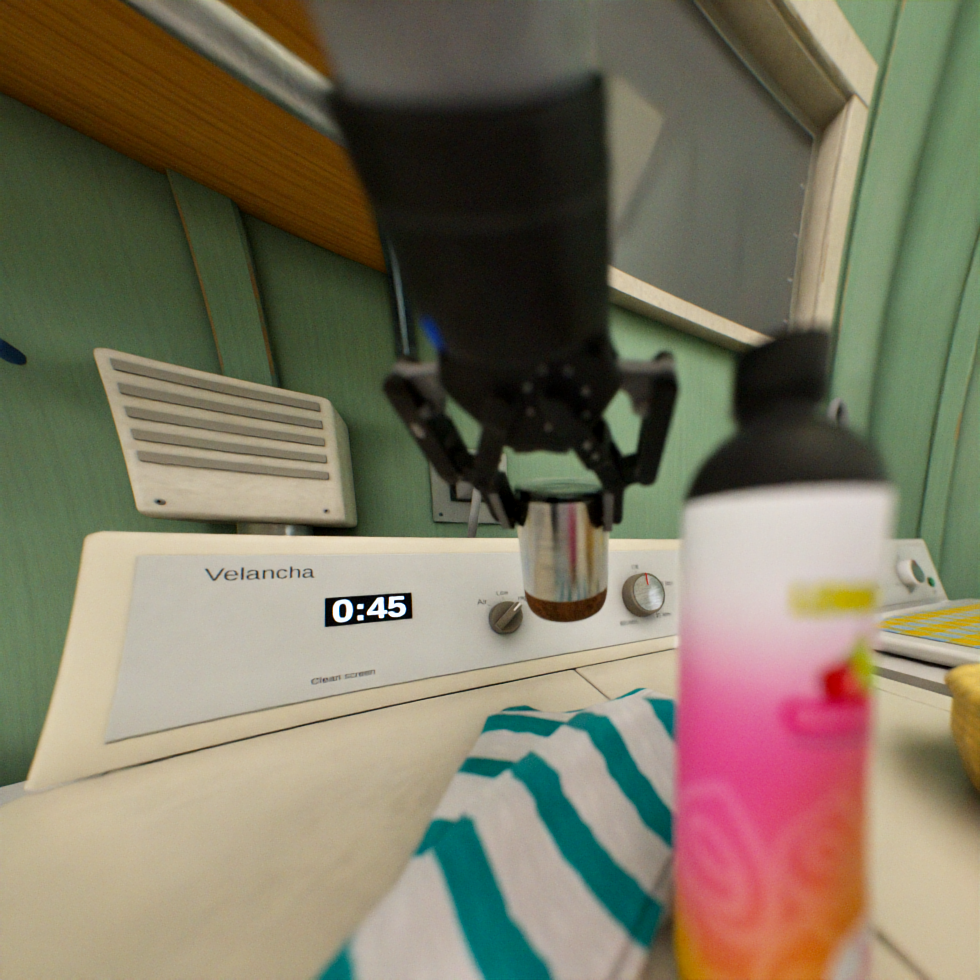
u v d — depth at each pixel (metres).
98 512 0.363
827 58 0.758
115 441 0.364
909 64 0.891
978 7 0.919
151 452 0.314
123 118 0.337
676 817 0.114
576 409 0.150
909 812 0.193
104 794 0.225
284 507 0.354
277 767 0.233
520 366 0.137
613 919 0.128
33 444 0.348
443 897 0.122
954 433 0.878
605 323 0.122
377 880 0.154
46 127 0.349
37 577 0.354
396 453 0.465
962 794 0.210
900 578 0.758
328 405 0.364
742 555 0.082
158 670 0.261
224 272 0.379
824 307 0.853
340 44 0.079
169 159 0.358
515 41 0.075
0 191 0.340
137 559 0.271
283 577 0.301
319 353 0.422
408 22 0.072
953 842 0.178
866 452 0.077
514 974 0.113
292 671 0.289
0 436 0.342
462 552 0.376
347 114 0.081
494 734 0.222
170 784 0.226
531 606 0.258
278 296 0.405
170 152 0.352
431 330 0.113
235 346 0.384
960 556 0.883
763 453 0.080
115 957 0.142
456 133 0.077
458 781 0.180
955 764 0.236
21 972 0.144
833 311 0.890
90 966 0.141
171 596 0.272
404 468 0.471
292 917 0.144
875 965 0.128
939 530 0.903
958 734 0.207
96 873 0.175
